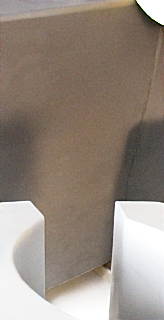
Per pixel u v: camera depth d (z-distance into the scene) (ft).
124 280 0.391
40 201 1.105
